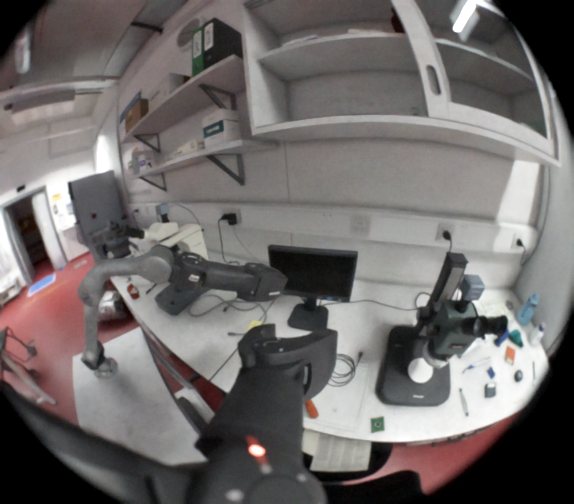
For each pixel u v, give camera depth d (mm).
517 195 249
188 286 338
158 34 870
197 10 613
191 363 480
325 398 336
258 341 163
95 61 1076
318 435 334
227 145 610
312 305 676
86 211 1681
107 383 278
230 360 504
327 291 571
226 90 750
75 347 837
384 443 205
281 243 1020
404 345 405
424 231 556
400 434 143
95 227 1829
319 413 292
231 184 1049
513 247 271
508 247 298
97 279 263
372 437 173
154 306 765
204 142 755
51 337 753
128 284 941
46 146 1701
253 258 1172
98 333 1142
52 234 2248
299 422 66
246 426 53
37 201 1779
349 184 731
